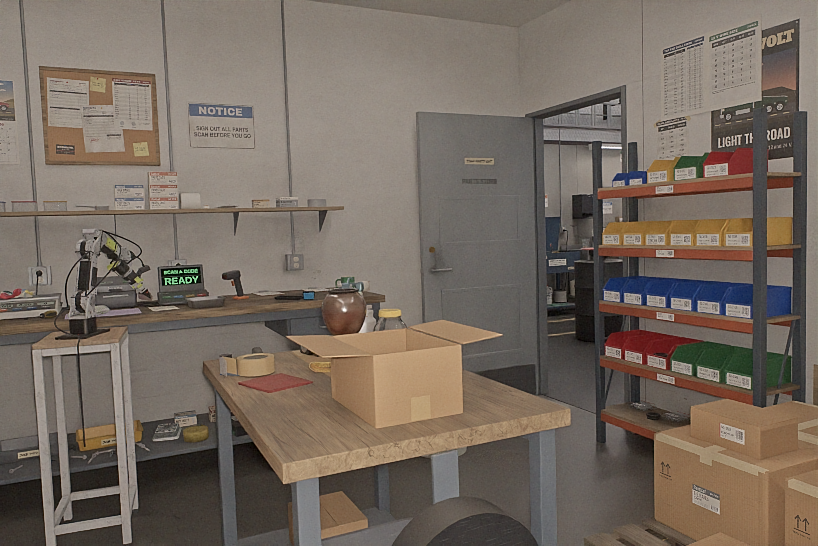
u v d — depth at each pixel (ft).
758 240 8.933
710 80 10.631
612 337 12.034
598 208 11.828
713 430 7.444
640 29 11.966
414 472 10.986
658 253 10.569
